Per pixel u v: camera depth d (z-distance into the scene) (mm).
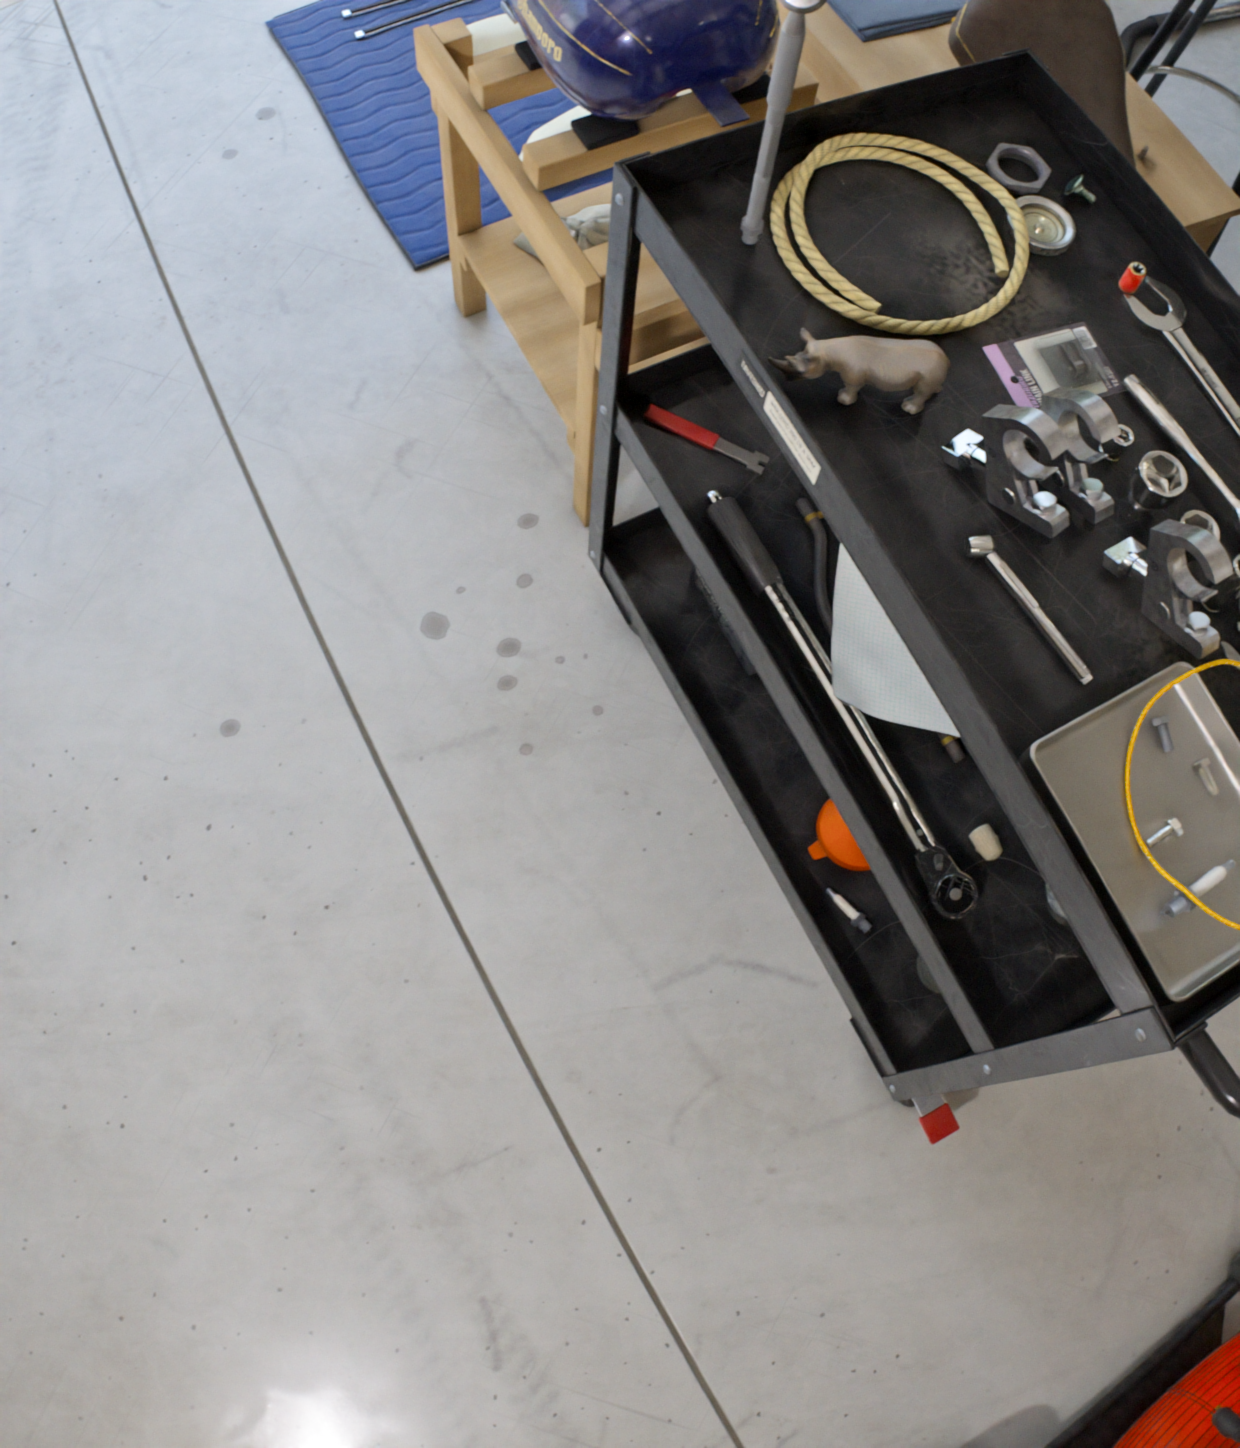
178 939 1563
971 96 1064
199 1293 1422
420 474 1792
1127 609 908
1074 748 867
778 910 1623
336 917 1586
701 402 1311
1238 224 2067
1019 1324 1465
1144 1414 1327
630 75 1153
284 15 2081
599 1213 1489
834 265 991
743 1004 1582
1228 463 957
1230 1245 1505
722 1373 1432
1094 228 1028
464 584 1741
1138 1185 1529
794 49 784
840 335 968
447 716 1680
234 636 1698
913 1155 1531
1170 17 1645
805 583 1251
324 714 1670
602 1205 1495
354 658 1698
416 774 1652
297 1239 1454
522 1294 1451
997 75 1049
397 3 2099
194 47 2061
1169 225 988
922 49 1545
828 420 942
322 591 1726
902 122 1052
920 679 1222
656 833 1646
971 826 1182
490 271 1677
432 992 1564
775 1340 1448
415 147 1978
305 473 1783
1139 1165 1537
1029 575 911
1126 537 927
